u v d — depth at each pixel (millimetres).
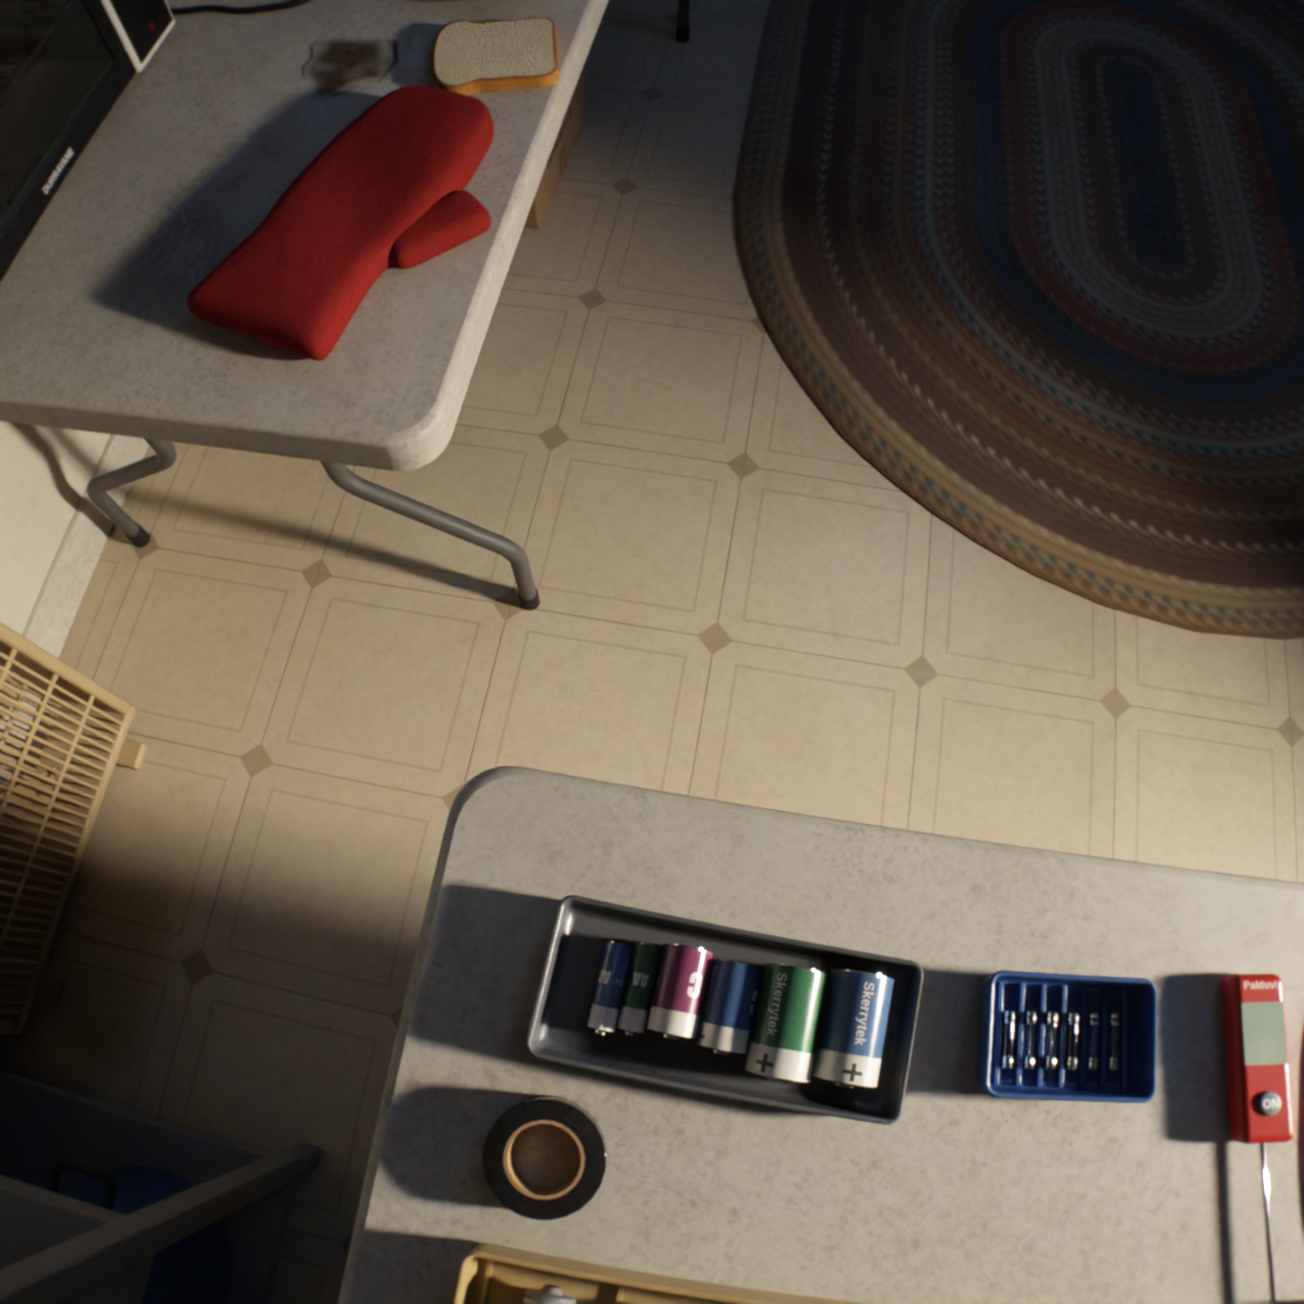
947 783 1295
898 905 520
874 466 1491
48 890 1153
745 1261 447
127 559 1417
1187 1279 438
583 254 1659
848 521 1452
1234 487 1484
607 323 1596
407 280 690
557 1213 439
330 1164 1094
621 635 1376
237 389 651
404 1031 491
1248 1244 444
